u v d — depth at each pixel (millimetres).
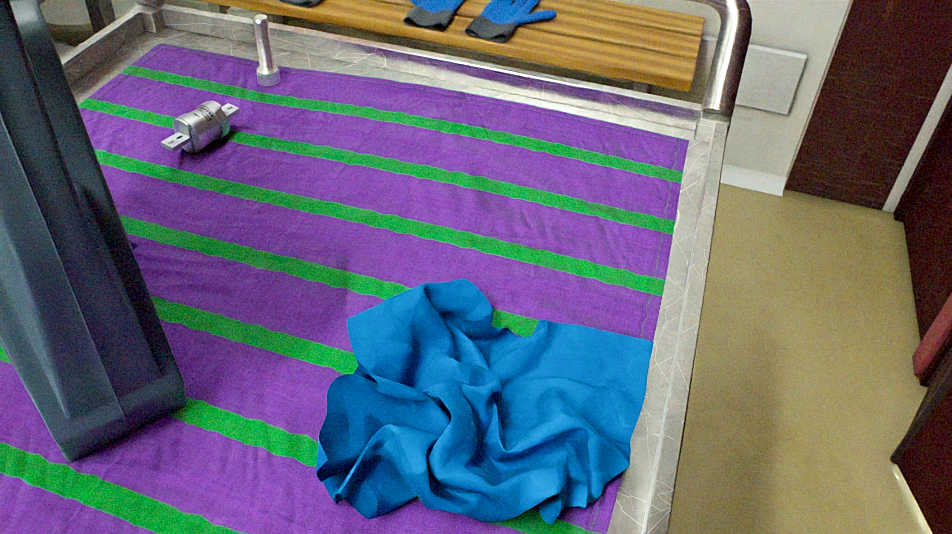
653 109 636
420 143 605
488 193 562
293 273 492
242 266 495
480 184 569
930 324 1611
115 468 384
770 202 2003
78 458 384
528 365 439
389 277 494
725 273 1796
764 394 1538
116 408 370
